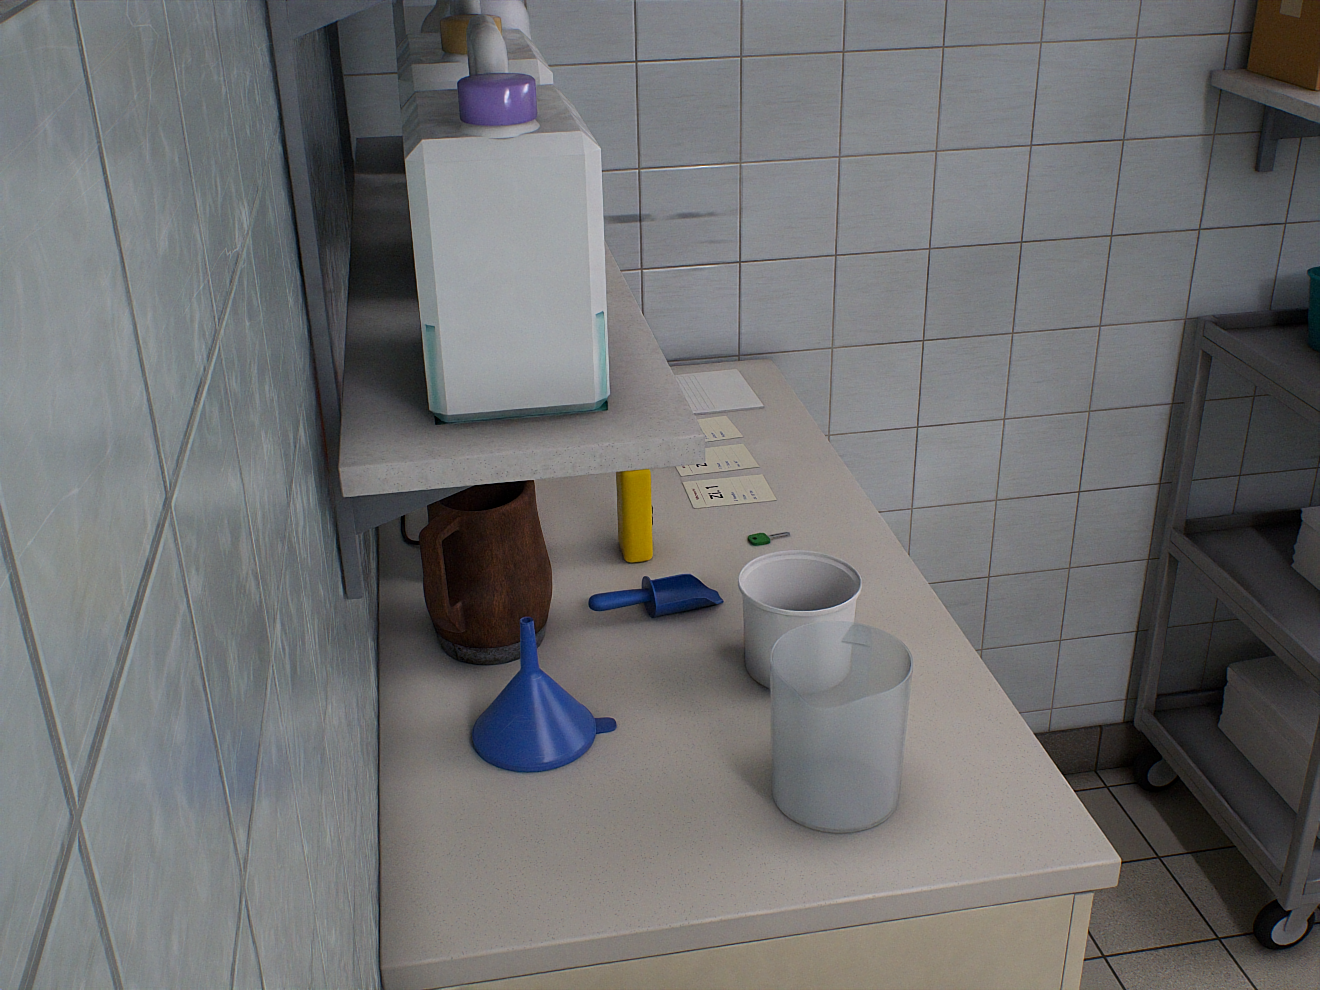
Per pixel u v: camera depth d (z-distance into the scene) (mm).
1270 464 2480
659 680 1403
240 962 472
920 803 1227
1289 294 2337
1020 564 2474
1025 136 2131
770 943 1128
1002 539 2444
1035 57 2081
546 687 1290
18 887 253
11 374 279
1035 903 1163
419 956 1075
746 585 1399
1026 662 2572
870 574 1585
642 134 2023
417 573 1602
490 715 1302
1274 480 2496
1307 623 2185
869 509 1727
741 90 2022
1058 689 2613
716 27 1977
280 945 568
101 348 358
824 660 1360
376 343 1123
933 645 1452
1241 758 2487
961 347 2267
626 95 1995
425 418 987
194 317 506
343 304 1445
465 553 1372
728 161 2064
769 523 1698
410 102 1021
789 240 2134
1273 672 2479
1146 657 2553
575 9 1932
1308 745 2304
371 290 1243
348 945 847
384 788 1257
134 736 353
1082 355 2314
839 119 2067
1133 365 2341
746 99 2029
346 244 1621
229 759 489
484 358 949
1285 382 2057
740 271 2141
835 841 1185
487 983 1091
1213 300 2315
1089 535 2474
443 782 1263
